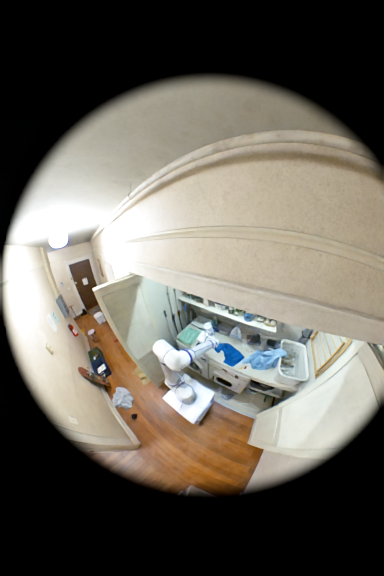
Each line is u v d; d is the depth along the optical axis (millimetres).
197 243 471
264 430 605
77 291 2748
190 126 149
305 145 126
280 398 1016
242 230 337
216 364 1300
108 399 971
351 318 203
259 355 1248
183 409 813
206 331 1258
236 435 809
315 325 301
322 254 244
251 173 259
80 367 876
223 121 132
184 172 363
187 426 945
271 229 291
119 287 840
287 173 205
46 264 867
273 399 1222
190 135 188
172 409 1170
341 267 217
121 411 906
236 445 667
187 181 376
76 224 716
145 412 1028
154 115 86
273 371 1075
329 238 209
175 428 892
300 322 332
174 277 602
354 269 189
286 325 1324
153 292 1402
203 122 137
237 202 325
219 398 1391
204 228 405
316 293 289
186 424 972
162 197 473
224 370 1259
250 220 330
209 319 1986
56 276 1917
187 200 414
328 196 169
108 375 1399
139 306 1060
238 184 296
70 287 2471
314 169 155
